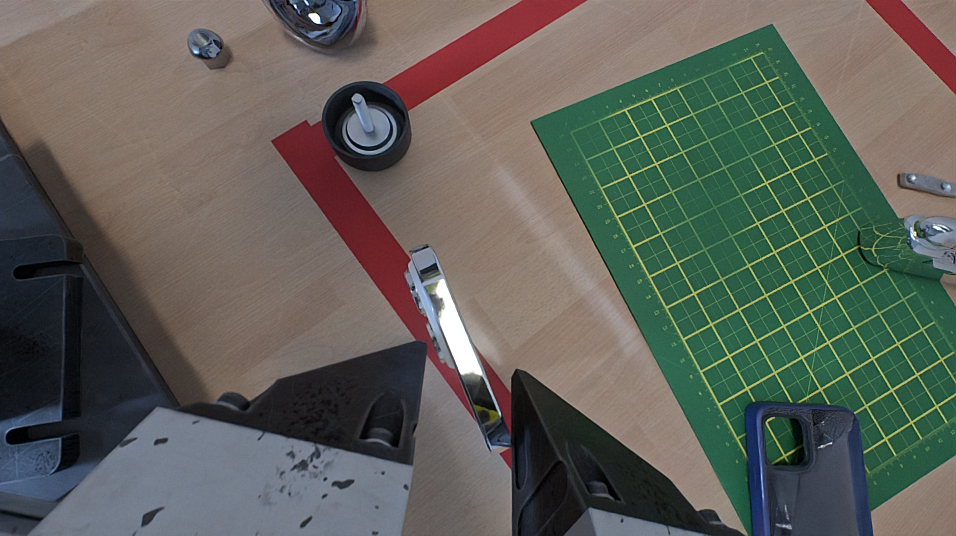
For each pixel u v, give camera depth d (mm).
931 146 307
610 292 265
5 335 189
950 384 269
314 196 261
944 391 268
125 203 250
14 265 195
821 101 302
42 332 191
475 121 280
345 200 262
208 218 253
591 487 76
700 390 255
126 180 253
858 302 274
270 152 264
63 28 268
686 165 283
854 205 288
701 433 250
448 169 272
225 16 279
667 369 255
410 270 115
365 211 262
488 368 249
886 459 256
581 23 302
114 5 274
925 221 247
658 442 250
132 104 263
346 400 77
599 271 267
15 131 253
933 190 294
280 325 244
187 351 238
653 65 300
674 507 78
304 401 72
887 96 312
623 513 70
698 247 272
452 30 292
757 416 243
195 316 242
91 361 199
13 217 209
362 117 242
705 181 282
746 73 302
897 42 322
